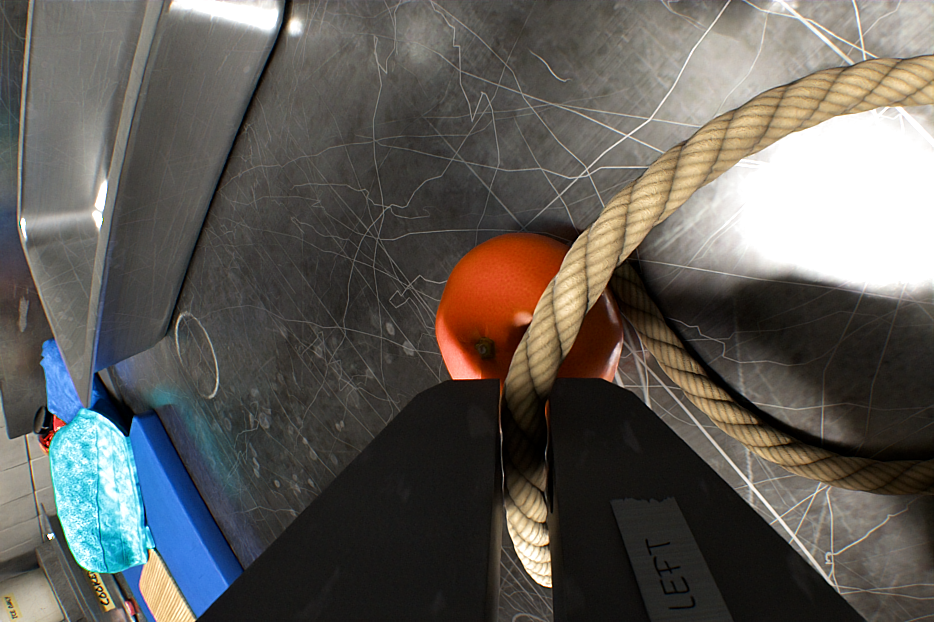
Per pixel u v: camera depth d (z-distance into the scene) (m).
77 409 0.492
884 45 0.092
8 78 0.341
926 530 0.105
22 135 0.297
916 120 0.092
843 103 0.072
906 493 0.101
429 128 0.171
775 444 0.118
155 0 0.145
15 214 0.445
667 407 0.142
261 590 0.057
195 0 0.162
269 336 0.263
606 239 0.080
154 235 0.250
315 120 0.205
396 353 0.206
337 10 0.185
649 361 0.142
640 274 0.139
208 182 0.248
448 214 0.174
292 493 0.288
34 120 0.291
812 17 0.099
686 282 0.131
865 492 0.113
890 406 0.107
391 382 0.211
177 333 0.341
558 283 0.083
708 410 0.126
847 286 0.108
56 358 0.501
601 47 0.130
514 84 0.149
